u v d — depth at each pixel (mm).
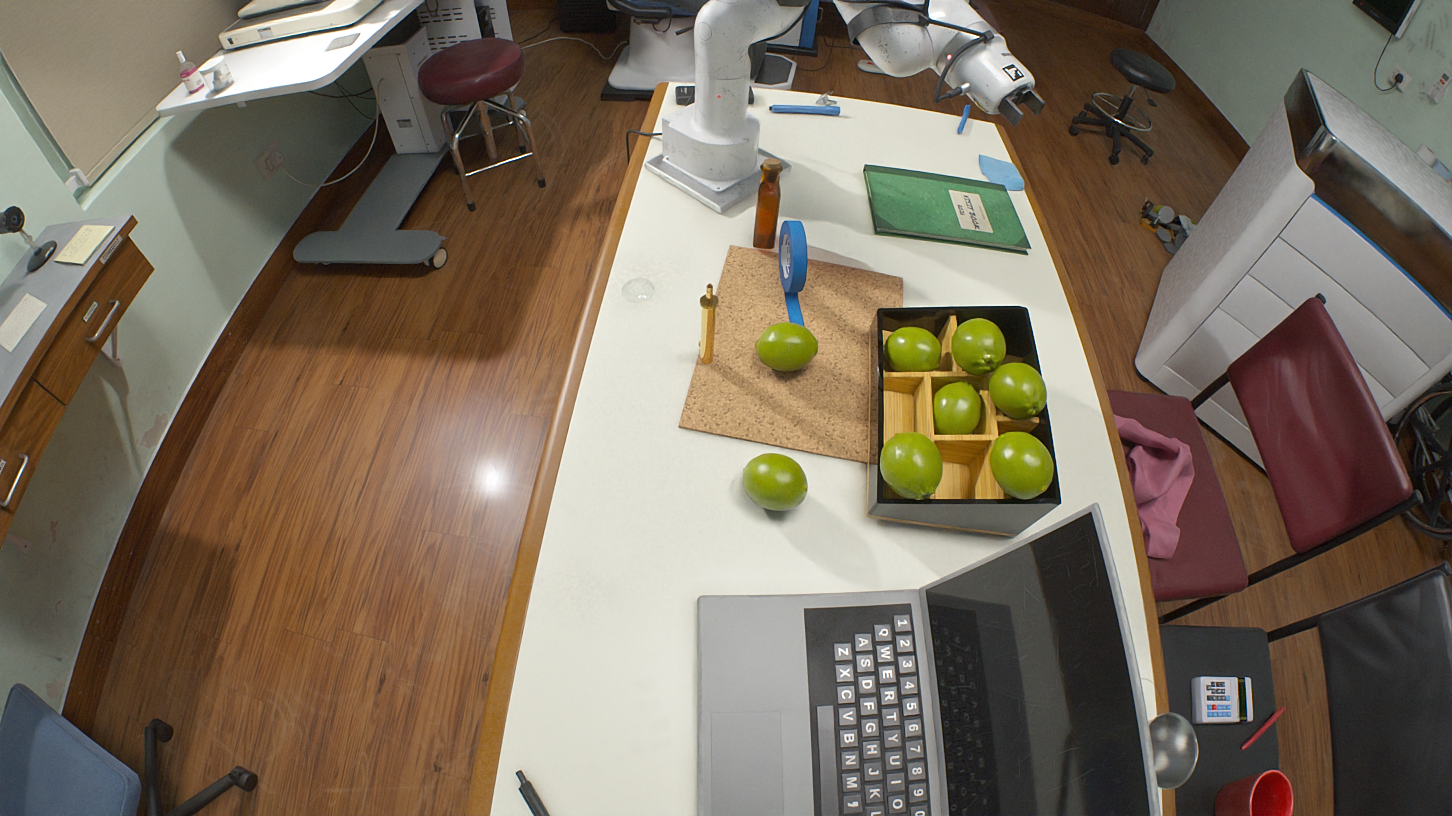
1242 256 1188
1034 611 417
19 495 649
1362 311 985
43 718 624
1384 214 821
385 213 1842
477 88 1605
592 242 1907
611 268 809
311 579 1276
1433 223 724
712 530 611
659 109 1042
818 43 2830
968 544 605
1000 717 419
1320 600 1249
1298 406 743
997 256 852
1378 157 838
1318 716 1061
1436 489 1367
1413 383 942
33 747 581
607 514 617
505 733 493
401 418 1533
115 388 1149
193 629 1170
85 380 1046
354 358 1639
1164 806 440
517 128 2089
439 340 1679
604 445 660
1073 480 648
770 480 576
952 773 449
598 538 602
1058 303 805
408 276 1822
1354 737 503
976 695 452
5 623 771
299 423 1513
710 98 788
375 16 1225
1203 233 1583
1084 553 384
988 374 631
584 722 503
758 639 536
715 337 740
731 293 780
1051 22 3469
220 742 1032
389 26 1210
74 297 741
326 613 1235
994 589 464
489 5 1925
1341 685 561
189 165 1288
